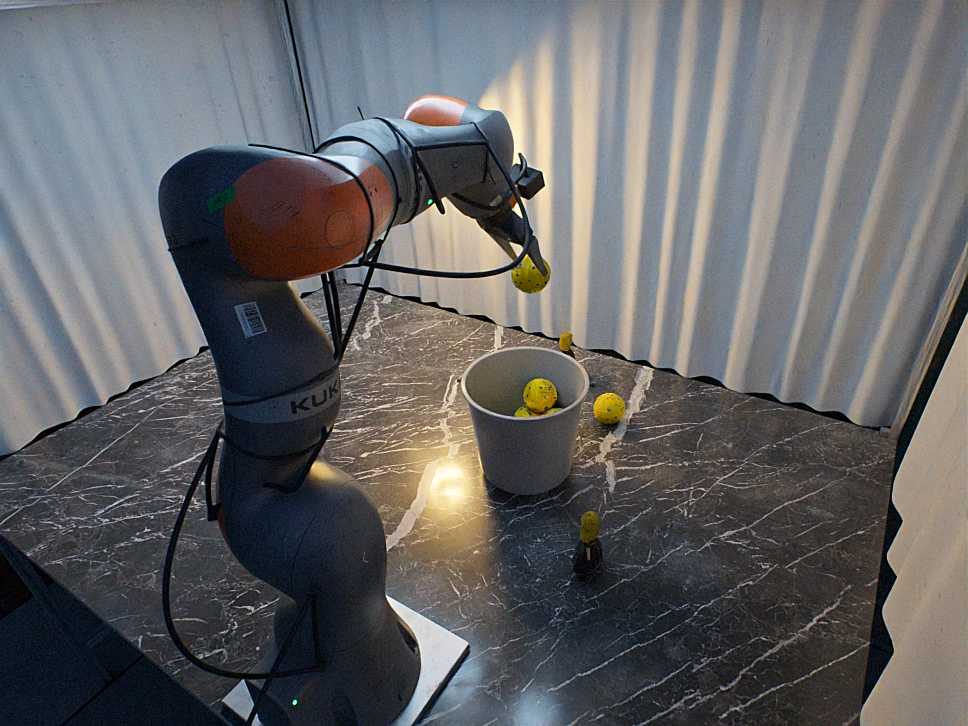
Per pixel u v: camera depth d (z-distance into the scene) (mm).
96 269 1636
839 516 1295
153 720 1847
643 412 1614
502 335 1973
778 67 1275
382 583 856
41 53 1401
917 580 995
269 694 850
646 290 1702
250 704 991
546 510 1339
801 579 1169
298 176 577
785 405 1720
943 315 1302
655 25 1354
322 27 1831
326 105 1991
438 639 1075
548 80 1539
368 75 1828
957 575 733
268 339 661
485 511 1343
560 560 1227
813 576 1174
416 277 2180
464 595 1167
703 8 1293
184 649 697
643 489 1381
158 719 1849
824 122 1278
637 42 1399
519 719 972
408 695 983
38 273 1510
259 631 1119
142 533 1326
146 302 1771
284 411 678
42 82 1416
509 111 1654
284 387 667
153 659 1081
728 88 1336
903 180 1256
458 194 928
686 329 1677
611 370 1784
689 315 1649
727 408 1615
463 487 1407
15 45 1361
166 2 1606
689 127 1424
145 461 1523
